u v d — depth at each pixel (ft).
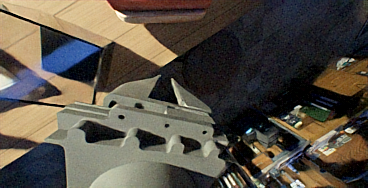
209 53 1.586
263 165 3.852
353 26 5.189
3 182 3.277
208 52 1.572
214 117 5.203
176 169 0.172
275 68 4.842
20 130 0.583
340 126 3.646
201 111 0.220
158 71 3.119
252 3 0.650
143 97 0.194
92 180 0.165
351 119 3.876
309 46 4.848
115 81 0.617
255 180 3.822
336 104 4.489
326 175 4.040
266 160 3.909
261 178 3.741
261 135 4.919
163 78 3.283
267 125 4.828
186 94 0.298
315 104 4.821
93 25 0.469
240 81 4.508
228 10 0.624
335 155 4.473
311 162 4.329
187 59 1.551
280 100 6.473
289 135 5.546
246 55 3.903
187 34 0.617
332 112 4.687
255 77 4.699
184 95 0.283
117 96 0.174
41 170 3.505
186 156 0.171
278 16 3.516
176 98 0.295
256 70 4.490
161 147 0.168
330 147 4.557
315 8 3.856
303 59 5.205
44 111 0.575
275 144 5.547
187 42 0.640
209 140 0.189
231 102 5.043
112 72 0.588
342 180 3.739
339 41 5.447
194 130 0.175
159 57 0.630
